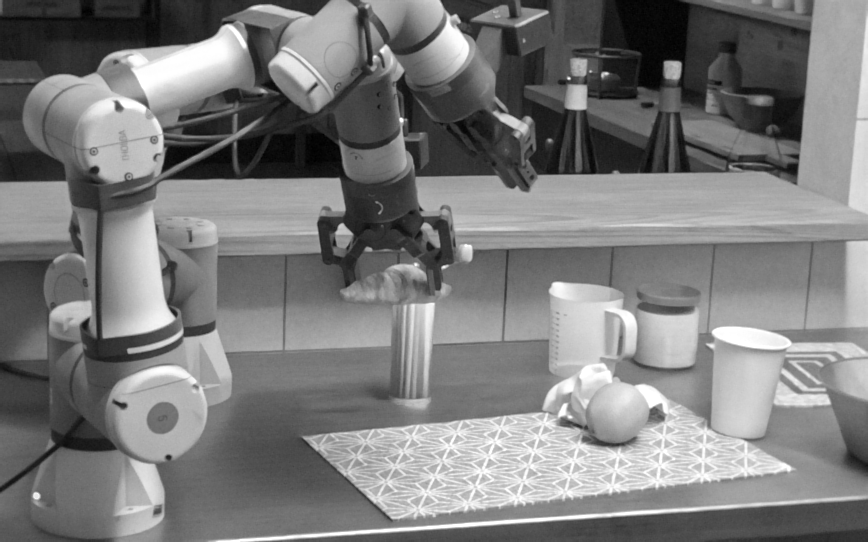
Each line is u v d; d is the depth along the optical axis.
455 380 2.242
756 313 2.517
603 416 1.990
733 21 4.803
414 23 1.623
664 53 5.077
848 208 2.489
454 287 2.382
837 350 2.434
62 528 1.698
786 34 4.521
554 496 1.848
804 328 2.544
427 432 2.031
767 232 2.378
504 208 2.393
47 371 2.210
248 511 1.782
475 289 2.391
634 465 1.951
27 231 2.144
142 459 1.575
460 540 1.775
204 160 8.629
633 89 5.034
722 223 2.359
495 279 2.395
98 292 1.533
